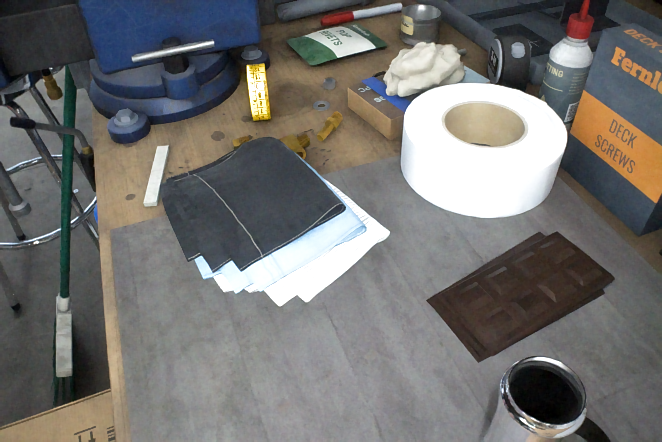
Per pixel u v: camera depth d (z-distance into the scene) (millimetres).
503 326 377
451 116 536
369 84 618
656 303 413
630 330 396
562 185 520
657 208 446
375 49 744
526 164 460
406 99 592
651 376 368
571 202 502
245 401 366
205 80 631
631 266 442
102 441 1005
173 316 420
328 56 704
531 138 487
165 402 366
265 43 768
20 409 1372
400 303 423
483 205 478
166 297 434
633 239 467
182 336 406
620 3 788
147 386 376
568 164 531
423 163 487
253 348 397
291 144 557
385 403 362
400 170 544
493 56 636
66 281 1248
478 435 343
